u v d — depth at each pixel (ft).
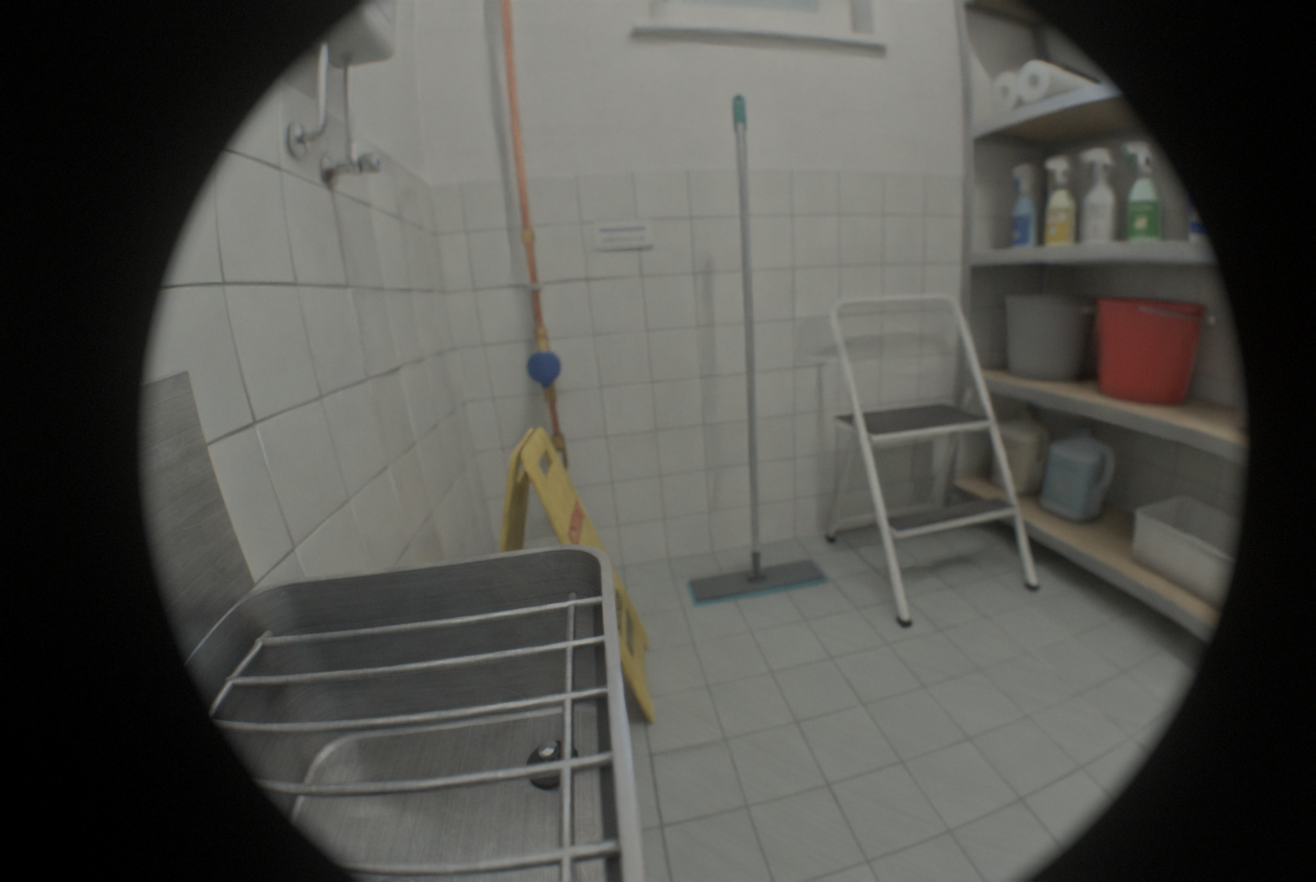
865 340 5.065
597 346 4.526
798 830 2.413
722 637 4.043
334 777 1.365
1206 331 3.531
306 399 1.885
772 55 4.107
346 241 2.330
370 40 1.904
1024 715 2.939
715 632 4.102
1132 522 4.311
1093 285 4.685
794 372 5.010
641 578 4.983
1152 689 2.866
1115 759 2.429
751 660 3.748
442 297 3.994
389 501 2.587
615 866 0.715
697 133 4.190
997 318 5.326
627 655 3.216
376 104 2.765
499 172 3.959
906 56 4.324
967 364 5.410
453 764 1.452
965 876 2.011
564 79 3.844
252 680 1.078
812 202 4.549
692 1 4.225
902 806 2.472
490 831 1.231
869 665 3.583
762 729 3.108
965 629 3.846
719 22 3.856
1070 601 3.997
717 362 4.805
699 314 4.636
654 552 5.260
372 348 2.576
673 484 5.079
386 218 2.881
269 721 1.266
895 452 5.534
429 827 1.230
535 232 4.140
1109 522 4.372
